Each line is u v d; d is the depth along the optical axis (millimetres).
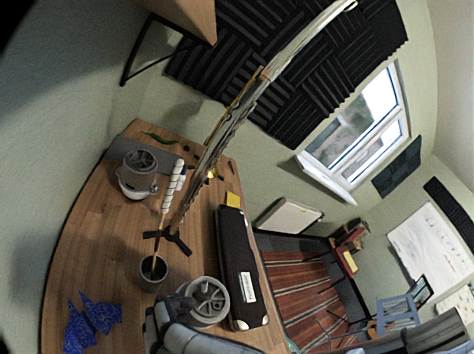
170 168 523
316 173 1187
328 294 1850
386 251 2197
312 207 1785
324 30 515
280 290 1422
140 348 158
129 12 111
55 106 79
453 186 1615
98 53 115
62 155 136
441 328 290
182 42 410
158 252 325
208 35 131
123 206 314
